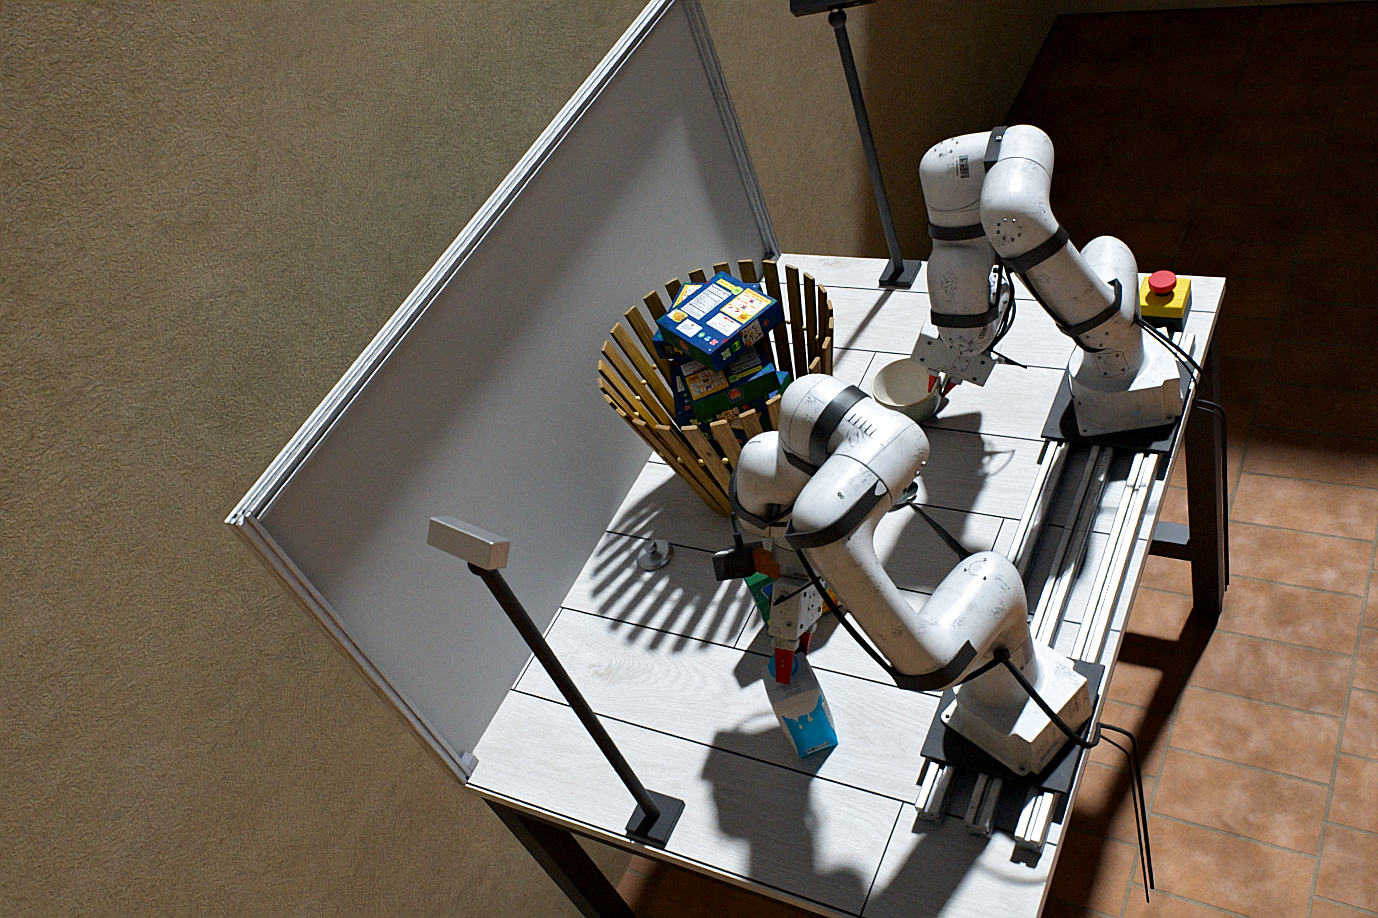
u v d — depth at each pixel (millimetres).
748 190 2235
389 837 1906
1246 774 2275
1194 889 2167
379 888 1902
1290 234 3175
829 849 1509
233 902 1661
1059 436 1793
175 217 1452
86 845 1461
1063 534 1682
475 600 1735
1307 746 2276
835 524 1210
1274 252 3149
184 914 1595
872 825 1513
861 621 1274
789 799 1571
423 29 1747
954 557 1749
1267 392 2855
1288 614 2465
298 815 1740
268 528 1407
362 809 1848
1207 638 2483
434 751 1675
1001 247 1498
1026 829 1422
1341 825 2165
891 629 1256
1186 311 1904
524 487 1798
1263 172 3365
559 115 1761
